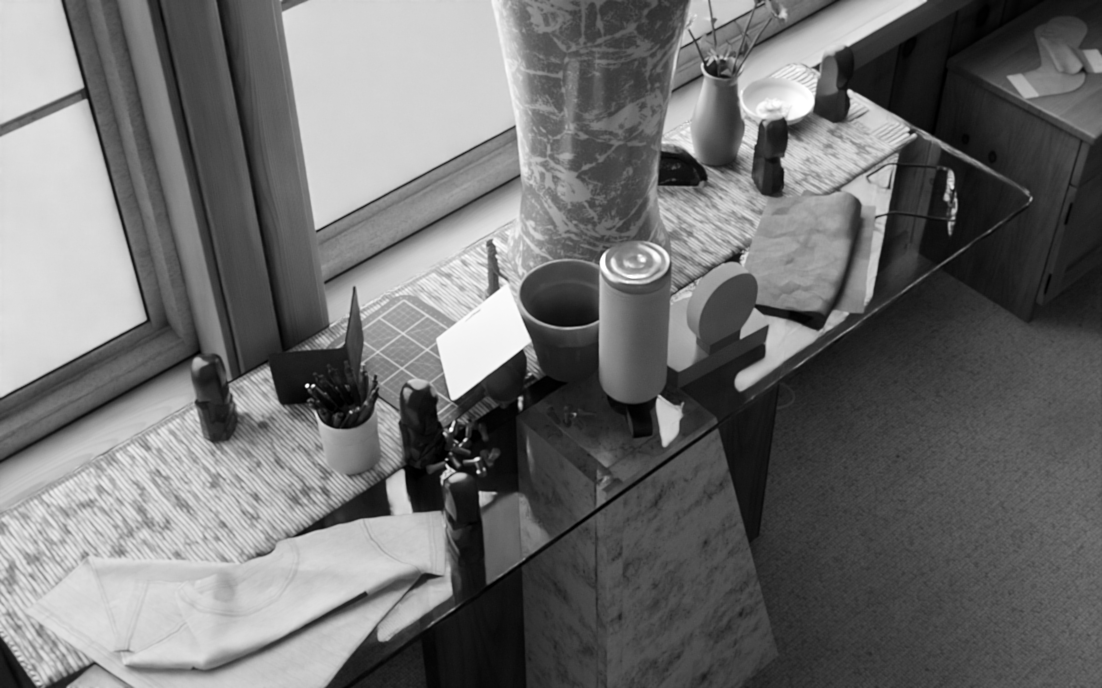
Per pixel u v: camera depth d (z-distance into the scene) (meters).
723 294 2.026
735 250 2.300
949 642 2.696
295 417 2.068
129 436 2.111
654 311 1.896
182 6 1.759
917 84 3.081
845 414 3.095
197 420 2.067
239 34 1.833
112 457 2.021
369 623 1.822
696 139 2.420
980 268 3.308
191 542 1.916
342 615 1.831
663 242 2.261
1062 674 2.644
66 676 1.771
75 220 2.015
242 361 2.152
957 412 3.093
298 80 2.148
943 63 3.108
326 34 2.138
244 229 2.010
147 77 1.855
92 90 1.919
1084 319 3.283
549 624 2.337
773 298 2.208
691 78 2.703
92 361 2.162
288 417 2.068
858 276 2.242
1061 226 3.076
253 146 1.947
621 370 1.962
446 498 1.824
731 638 2.503
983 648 2.685
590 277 2.105
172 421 2.066
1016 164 3.088
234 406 2.052
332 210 2.335
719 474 2.168
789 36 2.799
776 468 2.994
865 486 2.957
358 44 2.189
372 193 2.375
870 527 2.884
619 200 2.120
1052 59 3.067
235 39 1.835
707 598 2.358
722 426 2.524
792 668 2.663
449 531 1.870
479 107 2.437
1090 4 3.226
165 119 1.876
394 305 2.221
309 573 1.864
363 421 1.948
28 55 1.836
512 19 1.923
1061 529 2.873
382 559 1.886
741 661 2.583
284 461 2.011
